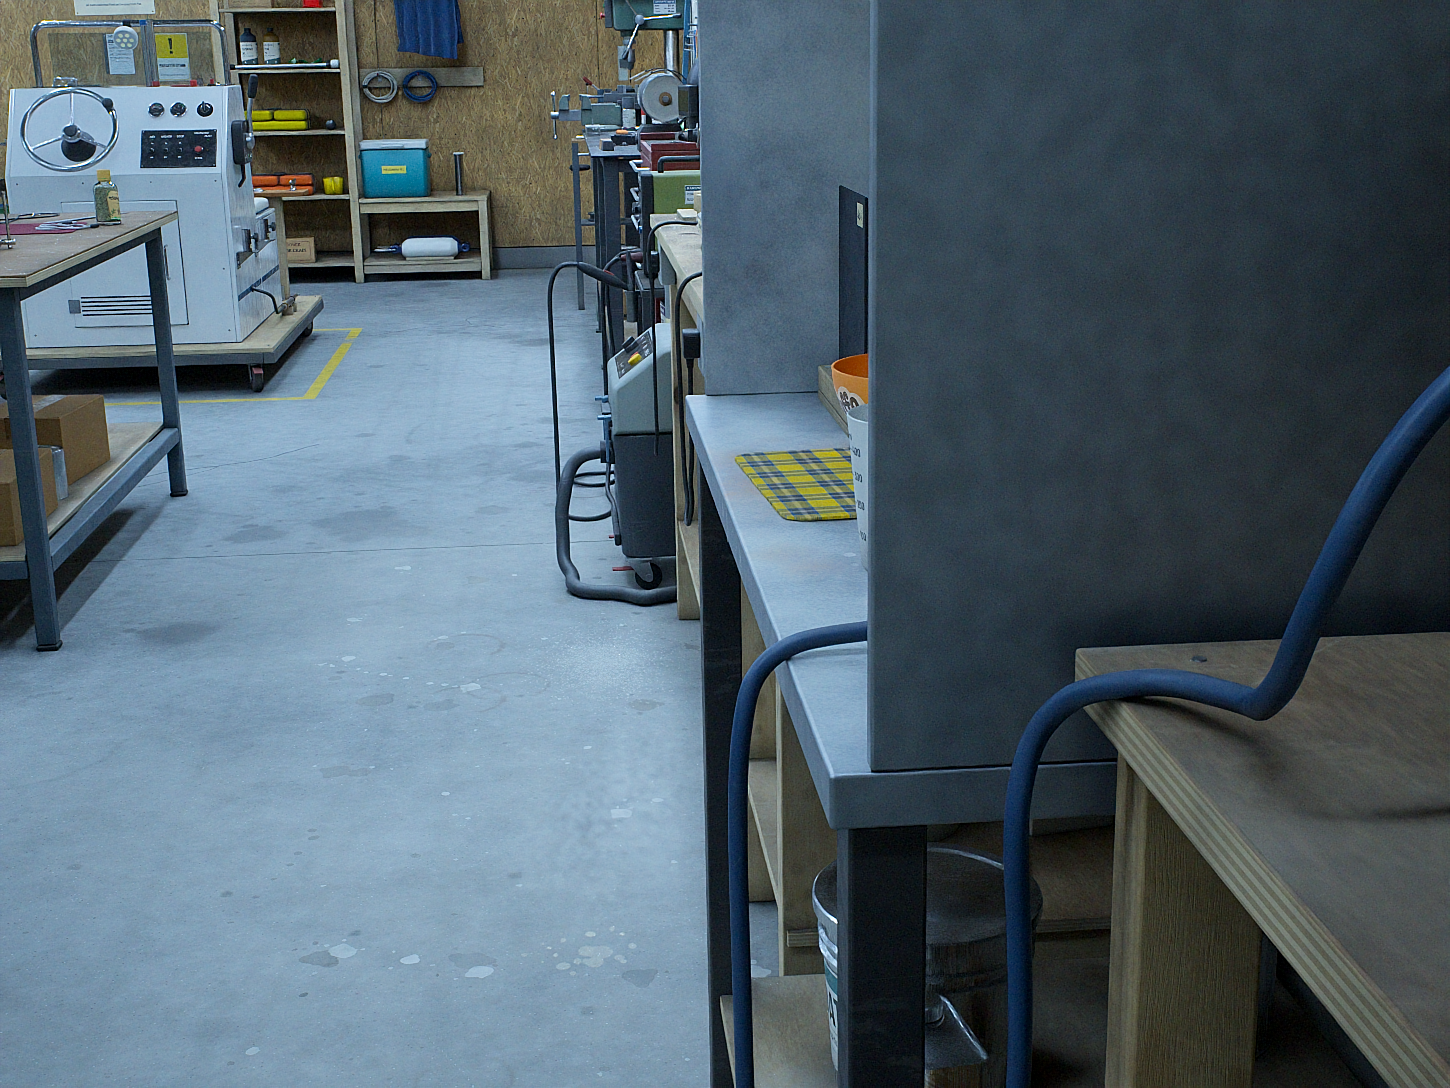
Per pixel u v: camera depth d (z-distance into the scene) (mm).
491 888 2729
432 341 7873
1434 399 583
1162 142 810
